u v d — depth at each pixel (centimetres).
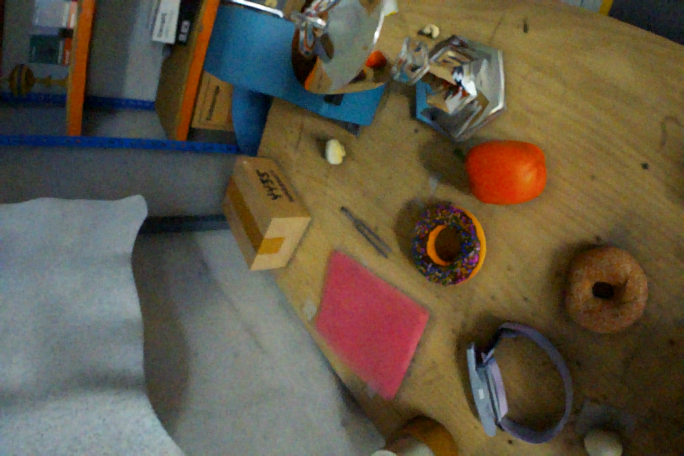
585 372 28.5
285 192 69.0
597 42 26.0
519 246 35.3
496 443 36.3
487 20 35.8
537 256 33.6
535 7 30.7
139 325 21.2
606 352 26.9
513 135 35.1
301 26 25.7
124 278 23.5
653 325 23.2
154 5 99.4
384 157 51.4
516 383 35.0
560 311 31.3
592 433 25.1
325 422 53.9
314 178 65.5
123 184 91.5
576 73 28.4
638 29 22.3
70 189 80.1
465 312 41.1
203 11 93.4
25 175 76.8
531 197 30.9
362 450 51.1
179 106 109.0
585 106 28.2
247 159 72.6
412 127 46.8
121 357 18.3
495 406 34.8
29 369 15.1
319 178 64.3
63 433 13.2
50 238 24.5
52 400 14.1
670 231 22.2
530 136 33.5
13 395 13.8
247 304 71.8
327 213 62.8
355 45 24.1
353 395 58.6
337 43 25.3
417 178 46.7
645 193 24.1
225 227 88.3
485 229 38.8
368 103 49.7
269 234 63.9
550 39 30.0
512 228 35.9
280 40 45.0
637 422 23.2
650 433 21.9
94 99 127.8
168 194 95.8
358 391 57.5
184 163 115.3
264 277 81.1
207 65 51.3
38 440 12.4
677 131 21.0
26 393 14.0
